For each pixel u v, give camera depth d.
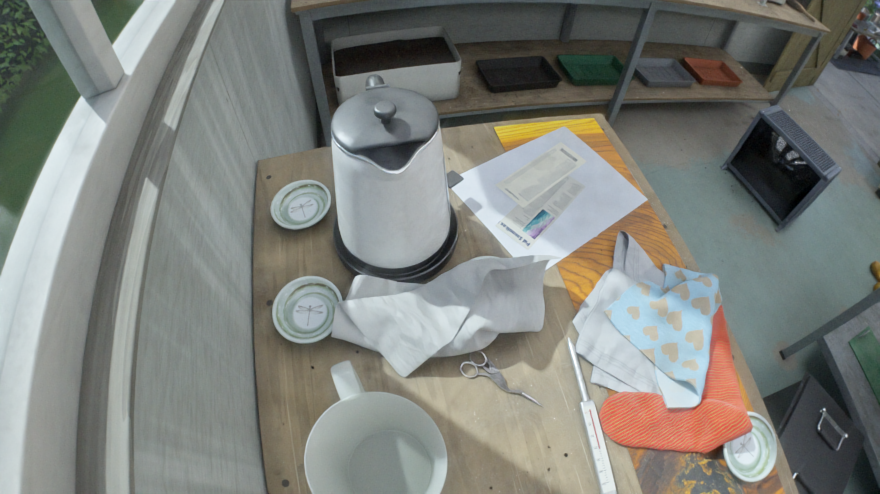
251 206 0.640
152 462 0.231
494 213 0.644
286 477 0.427
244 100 0.661
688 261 0.612
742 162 1.925
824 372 1.397
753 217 1.868
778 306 1.581
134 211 0.310
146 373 0.258
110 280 0.272
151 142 0.358
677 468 0.439
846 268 1.717
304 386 0.490
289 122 1.128
